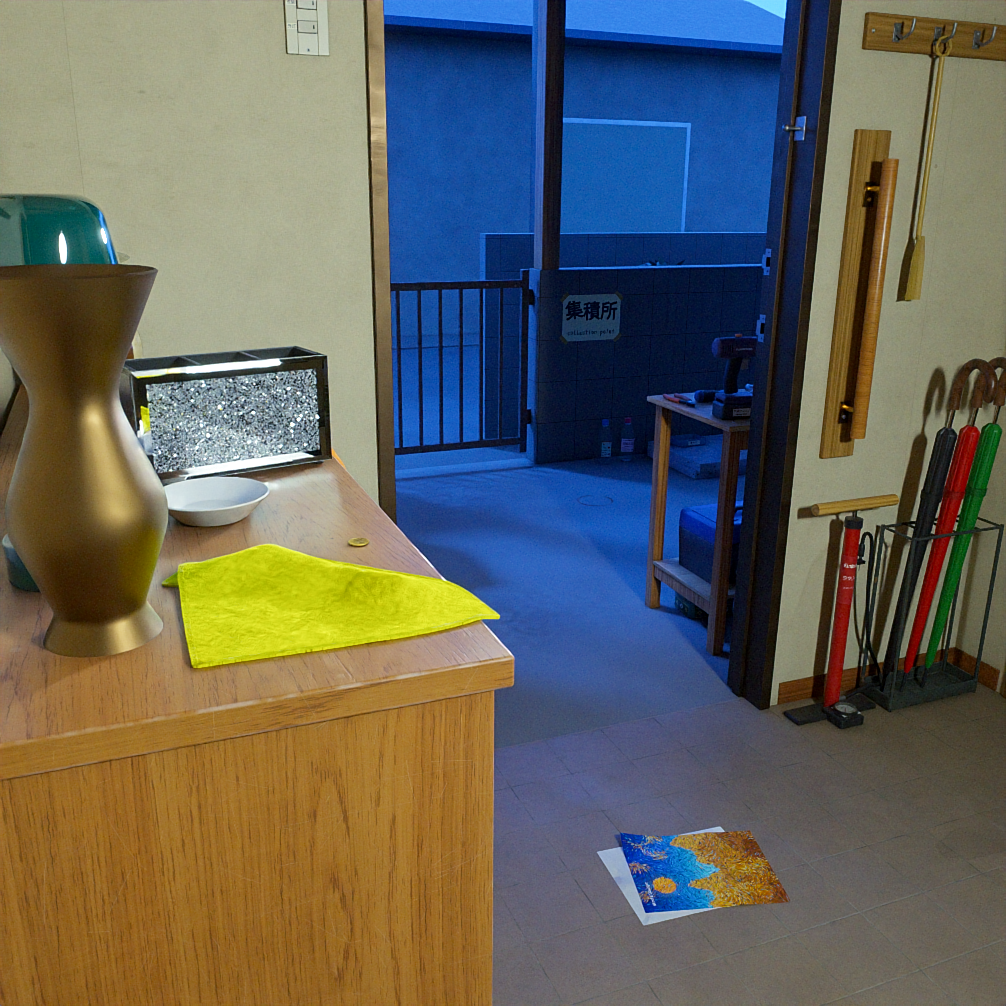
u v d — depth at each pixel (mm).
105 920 629
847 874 1886
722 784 2173
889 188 2088
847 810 2084
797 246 2166
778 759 2272
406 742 676
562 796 2125
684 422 5006
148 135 1612
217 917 660
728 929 1742
